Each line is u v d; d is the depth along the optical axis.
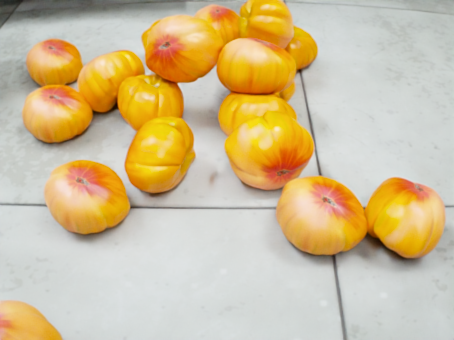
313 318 0.563
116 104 0.872
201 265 0.622
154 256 0.632
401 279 0.598
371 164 0.754
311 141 0.688
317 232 0.582
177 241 0.650
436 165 0.751
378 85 0.914
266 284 0.600
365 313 0.565
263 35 0.805
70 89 0.785
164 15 1.130
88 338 0.544
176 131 0.657
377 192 0.621
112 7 1.175
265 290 0.594
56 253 0.634
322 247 0.592
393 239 0.582
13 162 0.764
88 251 0.637
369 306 0.572
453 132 0.813
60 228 0.665
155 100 0.740
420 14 1.161
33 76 0.889
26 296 0.583
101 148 0.786
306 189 0.606
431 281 0.593
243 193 0.712
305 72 0.943
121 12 1.151
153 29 0.739
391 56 0.996
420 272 0.604
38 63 0.865
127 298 0.586
